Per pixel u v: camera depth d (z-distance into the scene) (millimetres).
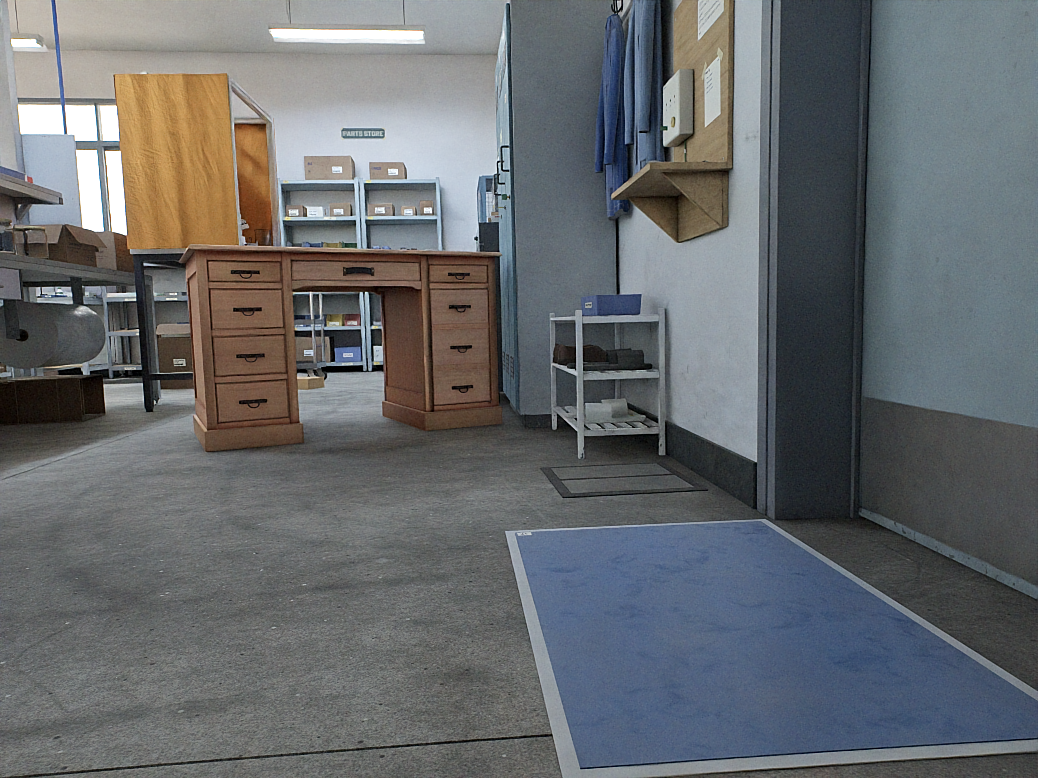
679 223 2269
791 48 1582
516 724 858
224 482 2242
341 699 926
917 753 784
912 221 1456
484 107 7625
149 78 4021
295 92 7456
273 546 1575
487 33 7016
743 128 1795
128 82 4014
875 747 793
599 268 3164
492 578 1344
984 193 1260
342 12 6480
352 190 7563
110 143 7358
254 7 6350
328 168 7165
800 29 1580
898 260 1505
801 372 1651
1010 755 783
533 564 1404
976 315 1287
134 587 1350
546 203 3119
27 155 4560
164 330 5728
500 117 3574
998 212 1230
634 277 2921
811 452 1671
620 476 2166
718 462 2005
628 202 2982
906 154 1469
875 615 1135
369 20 6660
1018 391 1198
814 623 1109
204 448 2833
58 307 3838
